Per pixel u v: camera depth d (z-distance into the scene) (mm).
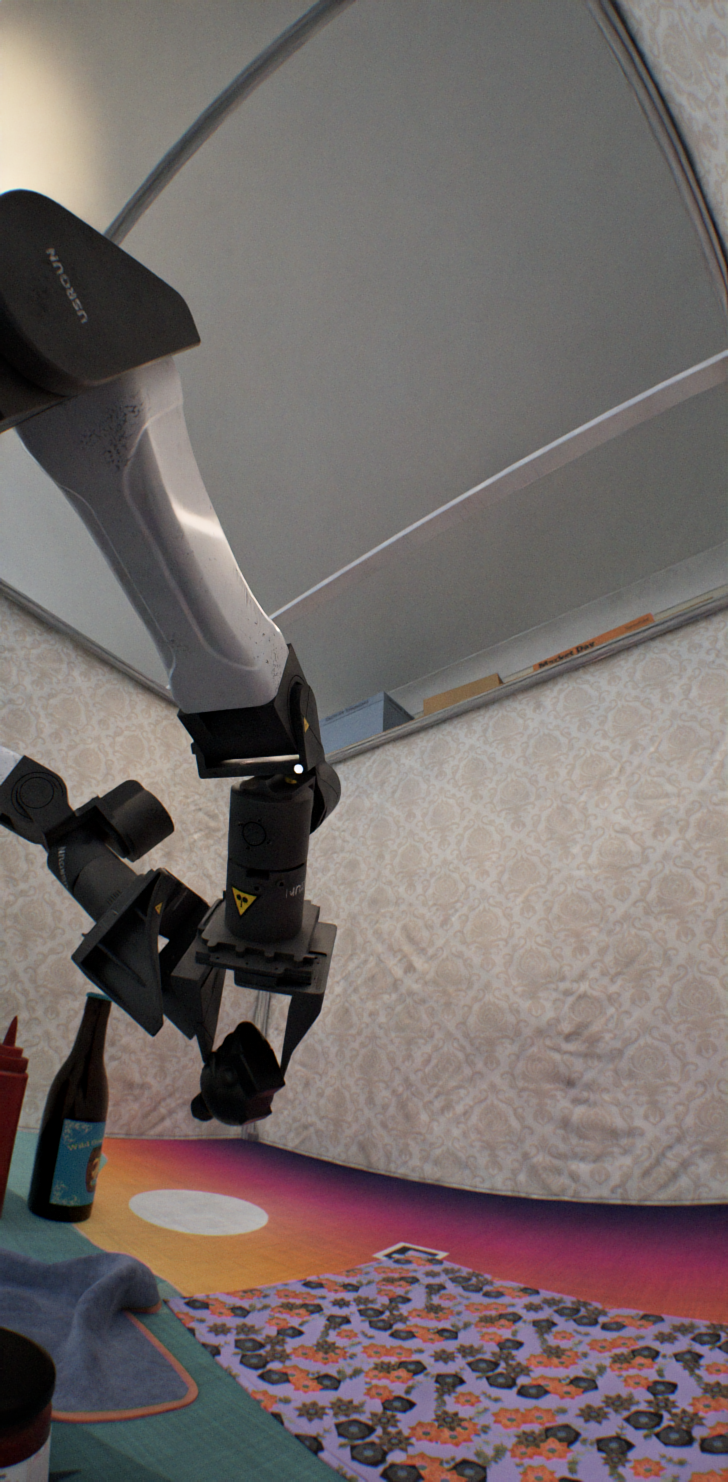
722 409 1138
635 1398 133
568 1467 94
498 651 2010
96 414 166
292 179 821
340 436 1348
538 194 807
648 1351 174
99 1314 189
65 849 411
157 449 188
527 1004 729
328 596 925
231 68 620
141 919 354
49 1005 729
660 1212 423
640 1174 487
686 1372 144
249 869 315
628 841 766
